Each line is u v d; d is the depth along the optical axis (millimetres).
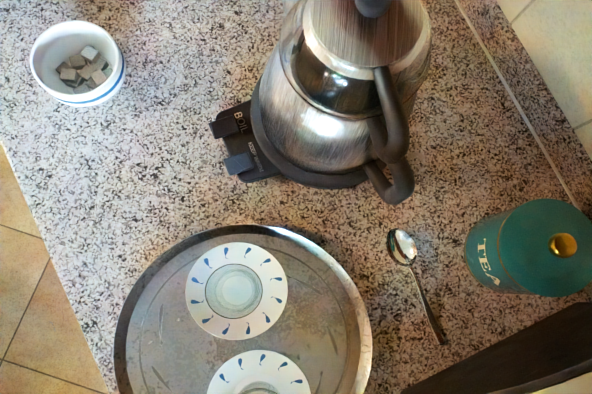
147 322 616
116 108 663
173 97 671
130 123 661
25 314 1460
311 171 628
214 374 611
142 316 617
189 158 658
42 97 659
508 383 502
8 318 1455
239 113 652
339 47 413
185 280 628
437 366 635
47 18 678
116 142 655
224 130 637
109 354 610
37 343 1448
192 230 643
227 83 679
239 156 633
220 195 653
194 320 620
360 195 666
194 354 613
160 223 641
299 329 627
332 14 414
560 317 627
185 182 653
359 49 412
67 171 645
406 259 650
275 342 622
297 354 622
